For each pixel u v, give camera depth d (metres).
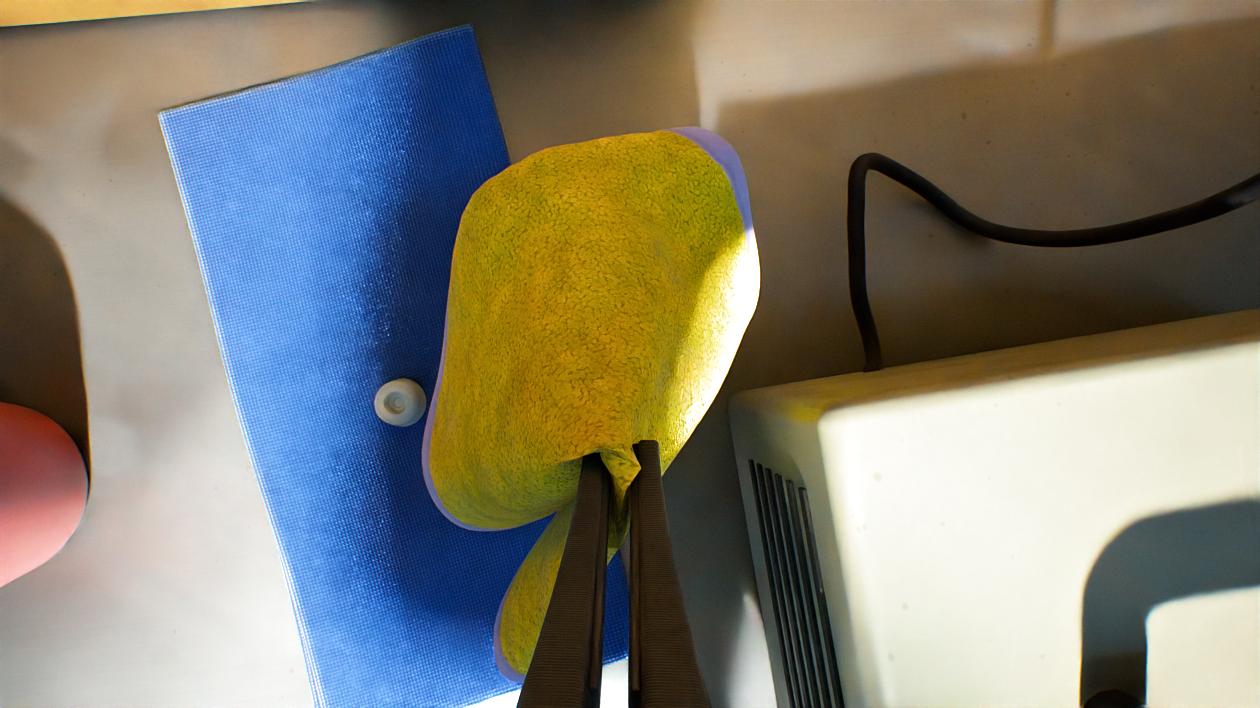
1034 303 0.315
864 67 0.318
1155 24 0.321
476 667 0.302
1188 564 0.161
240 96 0.310
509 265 0.156
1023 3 0.320
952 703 0.159
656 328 0.139
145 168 0.312
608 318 0.134
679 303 0.156
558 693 0.080
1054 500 0.162
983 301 0.315
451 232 0.310
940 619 0.160
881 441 0.162
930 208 0.316
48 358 0.308
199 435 0.308
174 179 0.312
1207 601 0.161
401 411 0.301
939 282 0.315
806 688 0.225
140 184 0.312
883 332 0.314
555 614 0.089
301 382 0.306
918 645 0.160
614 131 0.316
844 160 0.316
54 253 0.310
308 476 0.304
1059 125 0.318
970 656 0.160
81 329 0.309
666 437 0.142
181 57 0.314
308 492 0.304
